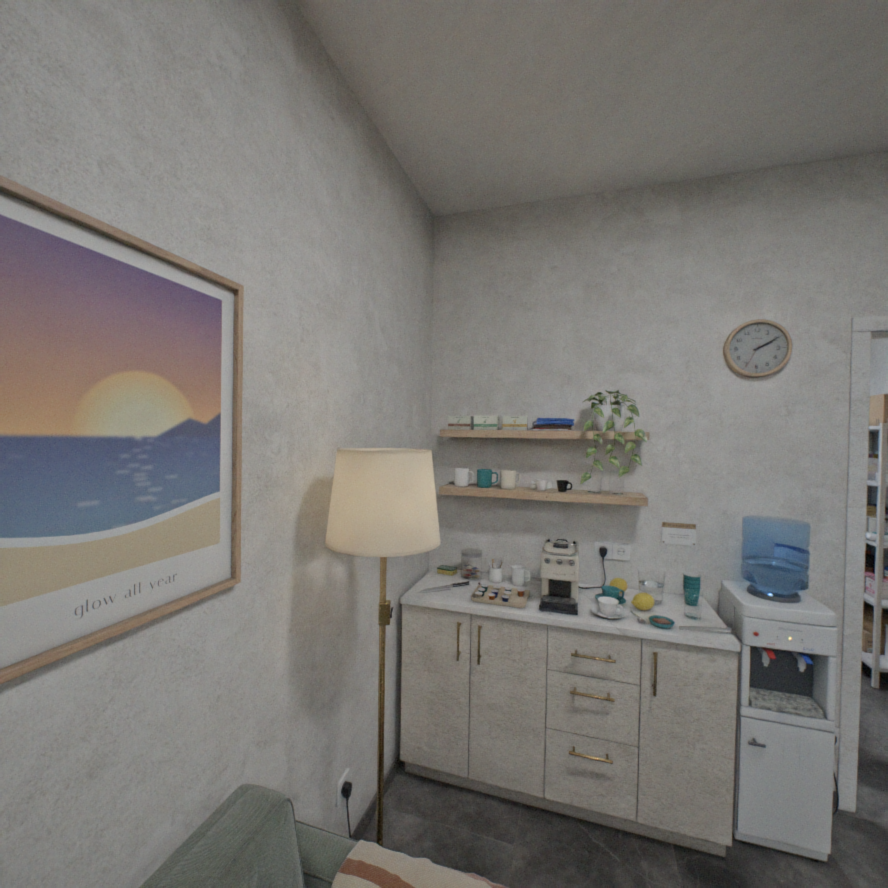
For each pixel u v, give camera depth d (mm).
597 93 1563
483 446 2387
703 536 2062
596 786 1753
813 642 1632
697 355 2064
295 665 1315
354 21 1304
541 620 1796
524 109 1647
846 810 1884
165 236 876
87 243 733
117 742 802
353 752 1674
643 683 1696
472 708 1910
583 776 1768
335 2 1247
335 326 1494
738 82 1501
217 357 1004
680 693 1657
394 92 1575
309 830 1116
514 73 1483
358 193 1627
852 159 1873
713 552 2049
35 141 663
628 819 1716
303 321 1321
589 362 2214
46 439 683
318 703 1438
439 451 2466
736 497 2019
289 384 1263
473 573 2262
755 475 1995
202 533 973
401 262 2028
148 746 861
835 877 1593
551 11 1263
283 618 1257
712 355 2045
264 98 1139
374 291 1770
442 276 2453
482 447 2389
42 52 668
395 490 1186
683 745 1654
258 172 1124
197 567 962
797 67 1434
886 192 1838
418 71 1482
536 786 1827
